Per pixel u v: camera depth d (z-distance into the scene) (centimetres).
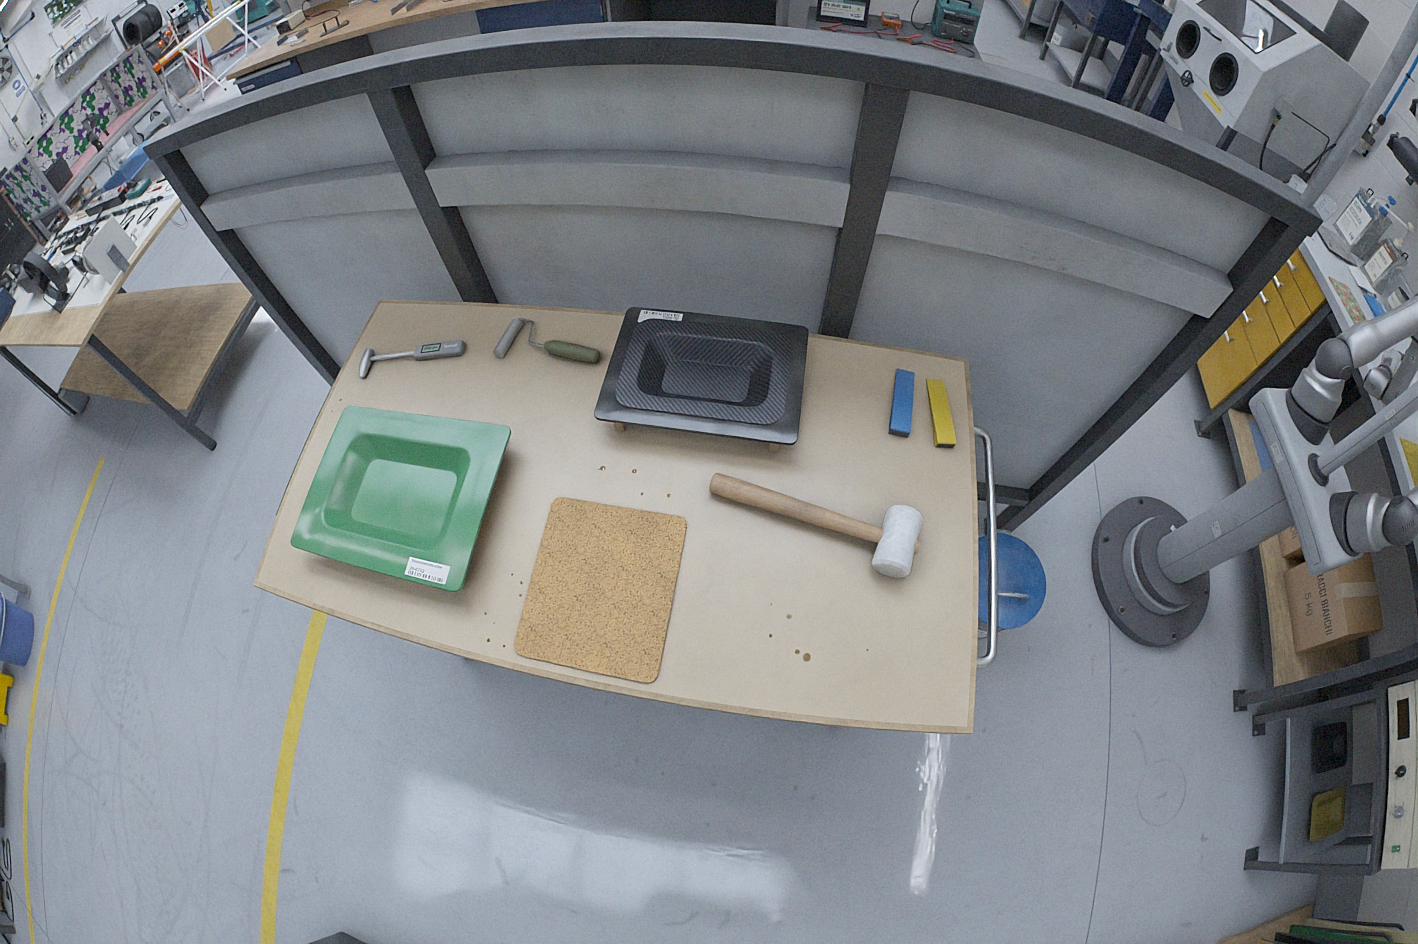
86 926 74.3
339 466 78.8
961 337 99.6
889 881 126.5
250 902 106.9
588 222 87.9
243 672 143.5
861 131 62.7
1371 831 88.5
